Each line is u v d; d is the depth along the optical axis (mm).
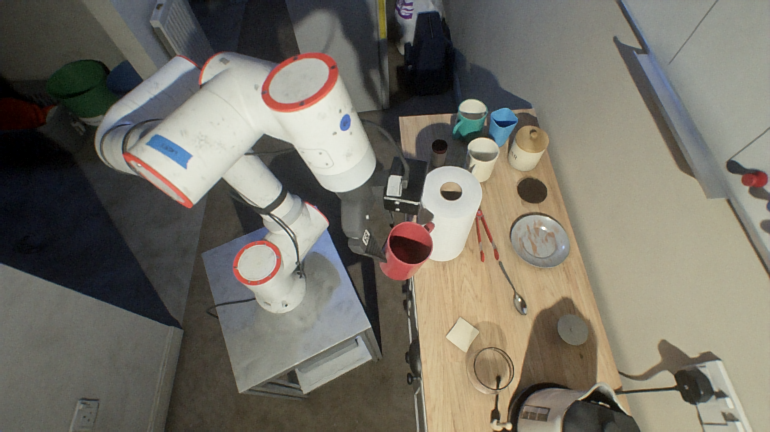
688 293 621
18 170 2193
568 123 986
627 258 776
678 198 629
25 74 2143
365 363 1562
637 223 738
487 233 941
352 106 390
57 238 1980
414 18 2326
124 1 1504
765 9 461
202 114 377
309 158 405
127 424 1370
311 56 374
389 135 434
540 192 998
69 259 1922
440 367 811
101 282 1861
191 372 1657
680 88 600
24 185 2142
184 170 365
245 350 1022
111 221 2022
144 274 1877
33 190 2125
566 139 1003
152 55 1666
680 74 598
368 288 1821
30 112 2078
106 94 2014
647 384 739
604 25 803
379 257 601
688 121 584
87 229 2002
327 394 1606
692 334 618
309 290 1098
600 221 867
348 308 1071
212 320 1763
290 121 354
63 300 1139
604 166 837
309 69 364
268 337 1037
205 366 1668
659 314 693
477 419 763
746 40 488
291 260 954
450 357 820
